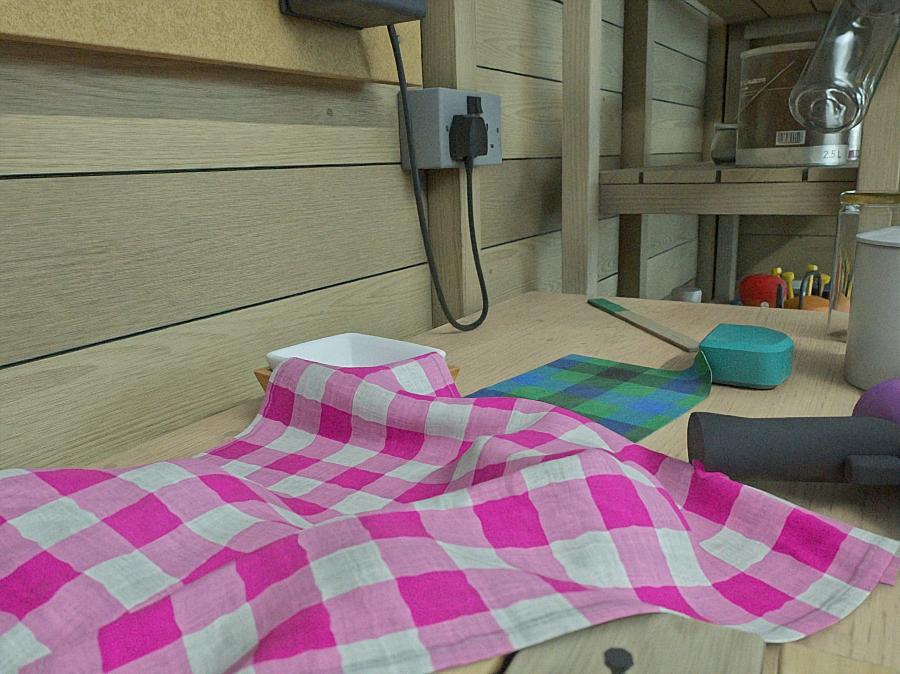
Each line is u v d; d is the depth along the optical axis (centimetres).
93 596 25.8
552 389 58.2
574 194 107.3
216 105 59.4
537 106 111.2
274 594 25.8
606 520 29.9
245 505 33.7
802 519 33.7
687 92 186.4
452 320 76.1
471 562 26.4
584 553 28.8
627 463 35.9
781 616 28.7
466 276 87.9
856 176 92.0
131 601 26.1
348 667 21.2
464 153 79.6
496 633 22.5
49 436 50.0
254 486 36.9
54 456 50.4
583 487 30.8
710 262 212.4
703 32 194.5
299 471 44.3
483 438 40.4
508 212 106.3
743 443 37.4
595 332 77.1
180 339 58.6
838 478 37.3
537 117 111.6
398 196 82.4
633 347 70.6
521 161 108.3
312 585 25.4
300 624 23.2
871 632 28.0
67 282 50.0
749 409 52.6
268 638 23.3
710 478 36.9
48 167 48.1
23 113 46.4
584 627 22.9
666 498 33.5
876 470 35.3
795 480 37.9
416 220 86.0
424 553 26.5
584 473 31.0
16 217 46.7
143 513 31.0
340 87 72.2
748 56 102.8
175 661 24.5
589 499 30.5
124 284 53.8
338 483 42.4
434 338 76.9
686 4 177.5
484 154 81.9
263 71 63.4
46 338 49.1
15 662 23.9
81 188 50.2
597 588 27.3
